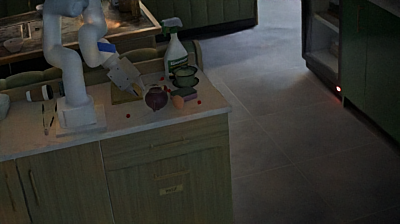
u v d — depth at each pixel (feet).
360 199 10.206
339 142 11.894
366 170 10.960
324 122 12.635
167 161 7.776
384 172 10.850
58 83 8.124
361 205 10.056
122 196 7.800
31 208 7.455
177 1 16.885
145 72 8.659
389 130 11.341
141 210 7.991
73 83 7.153
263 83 14.475
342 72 12.741
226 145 7.953
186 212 8.238
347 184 10.629
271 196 10.509
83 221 7.785
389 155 11.332
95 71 8.430
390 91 11.021
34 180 7.294
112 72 7.486
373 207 9.974
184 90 7.897
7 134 7.413
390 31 10.567
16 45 10.662
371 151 11.510
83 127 7.319
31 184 7.305
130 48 14.702
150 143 7.578
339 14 12.423
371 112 11.888
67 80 7.136
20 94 8.199
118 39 11.075
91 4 7.018
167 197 8.028
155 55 8.819
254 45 16.616
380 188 10.429
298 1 19.808
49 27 7.151
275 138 12.213
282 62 15.486
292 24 17.899
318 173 11.009
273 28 17.691
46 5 7.019
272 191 10.636
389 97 11.100
